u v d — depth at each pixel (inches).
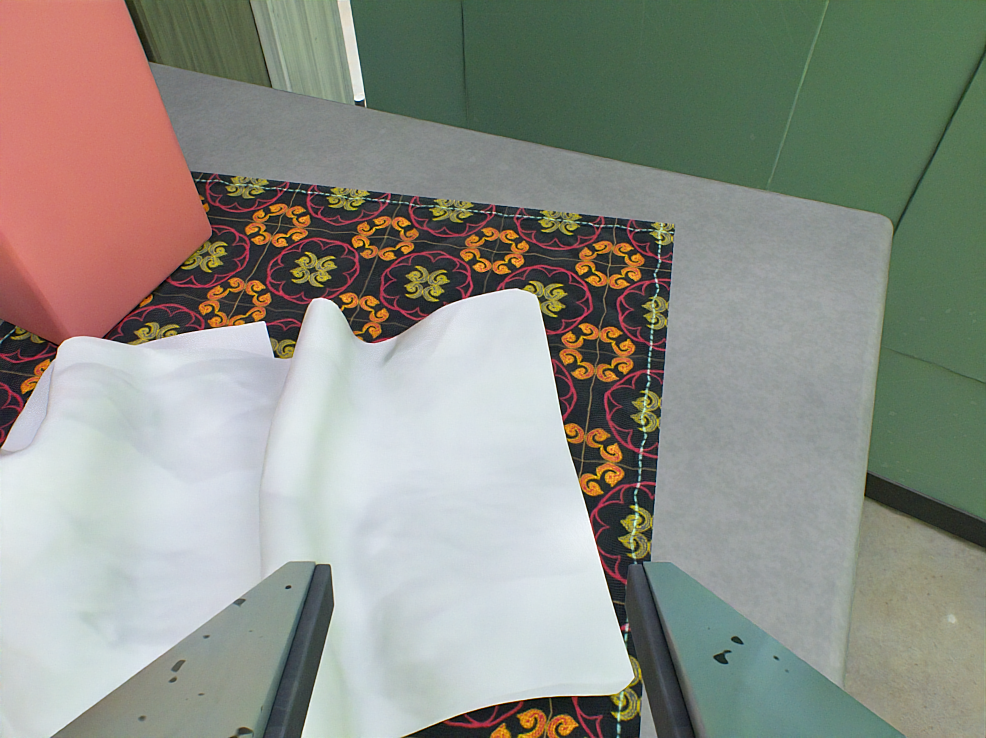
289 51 26.89
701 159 26.11
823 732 2.97
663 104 25.45
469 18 27.13
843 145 23.44
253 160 14.73
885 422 29.95
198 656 3.37
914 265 24.72
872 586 31.13
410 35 29.22
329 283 12.60
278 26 25.95
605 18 24.48
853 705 3.11
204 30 23.93
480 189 14.03
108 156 10.81
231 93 16.13
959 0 19.47
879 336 11.80
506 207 13.65
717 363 11.43
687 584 3.88
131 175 11.27
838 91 22.45
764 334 11.75
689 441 10.61
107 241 11.30
